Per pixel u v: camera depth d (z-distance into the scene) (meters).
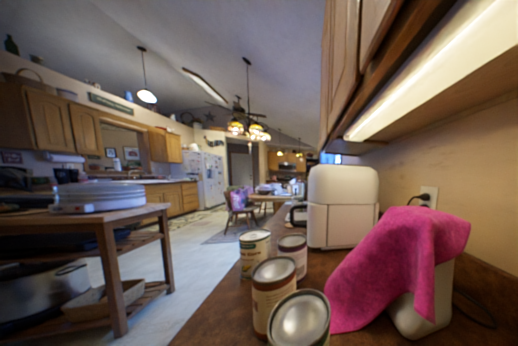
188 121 4.920
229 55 2.104
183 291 1.348
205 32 1.824
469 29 0.139
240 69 2.359
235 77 2.689
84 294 0.995
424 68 0.193
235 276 0.370
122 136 4.101
